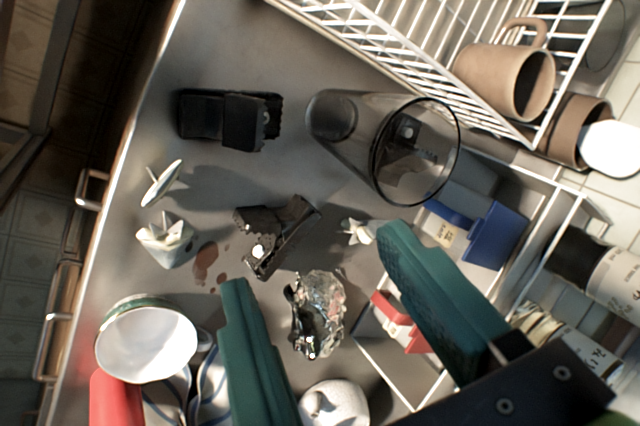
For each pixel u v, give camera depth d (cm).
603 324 44.7
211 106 31.4
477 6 39.7
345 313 55.3
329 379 61.0
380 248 16.6
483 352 10.4
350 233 48.7
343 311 51.0
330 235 47.3
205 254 39.8
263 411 9.9
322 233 46.5
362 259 51.9
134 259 36.1
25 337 109.4
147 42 59.7
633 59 48.6
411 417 8.3
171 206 35.8
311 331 45.1
